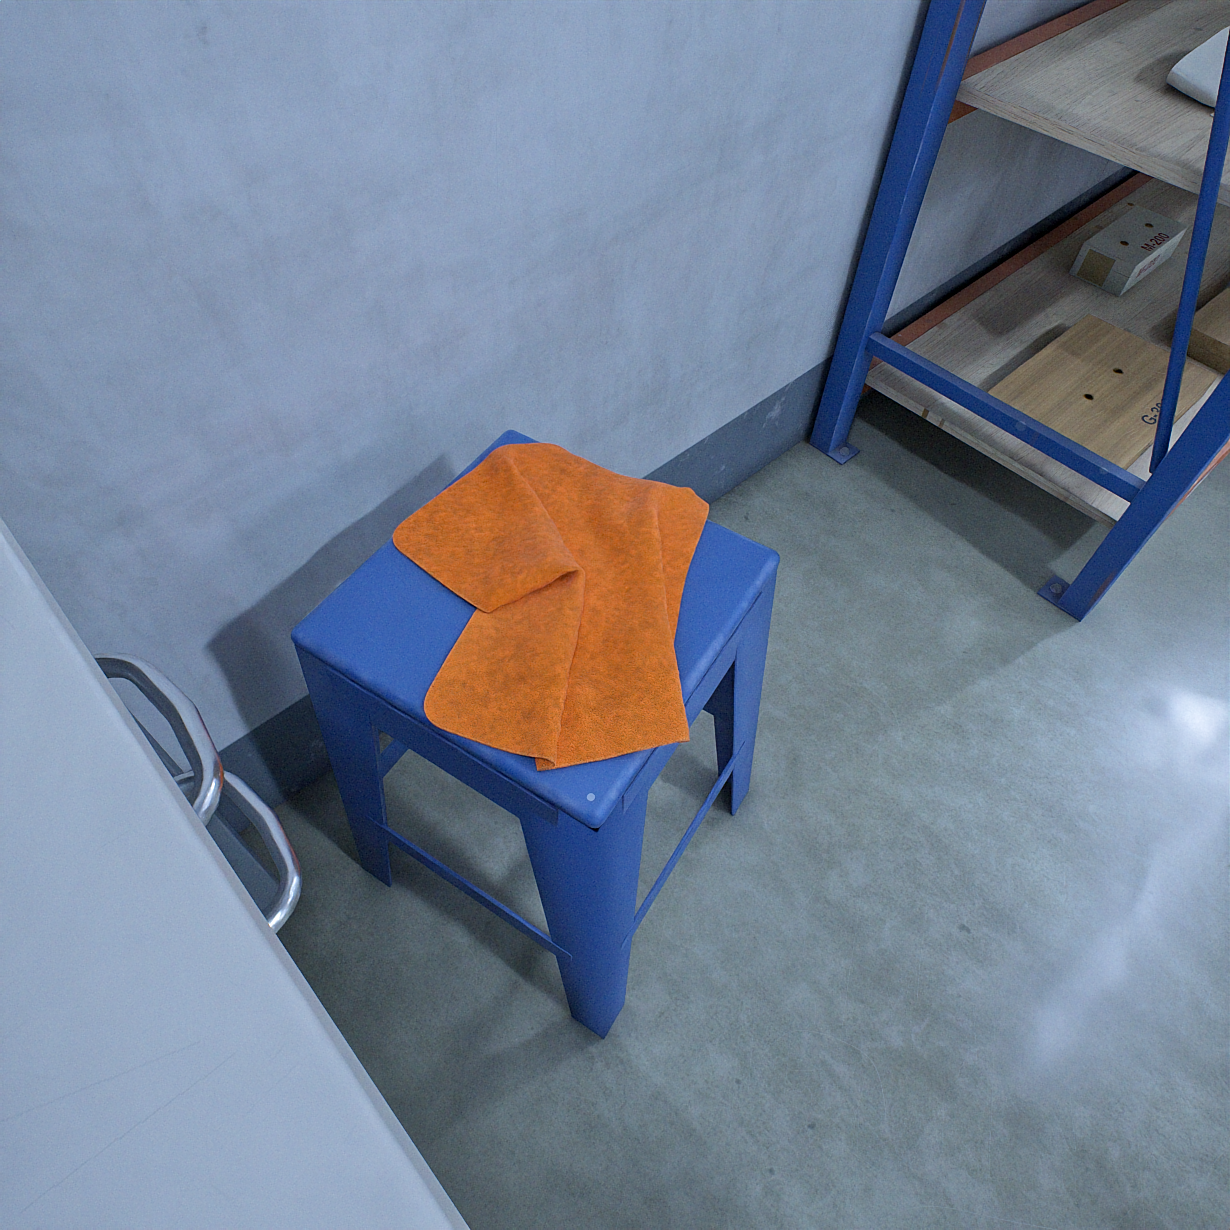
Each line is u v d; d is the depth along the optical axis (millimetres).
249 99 517
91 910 169
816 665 1143
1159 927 941
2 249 477
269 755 933
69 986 161
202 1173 143
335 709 658
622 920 706
